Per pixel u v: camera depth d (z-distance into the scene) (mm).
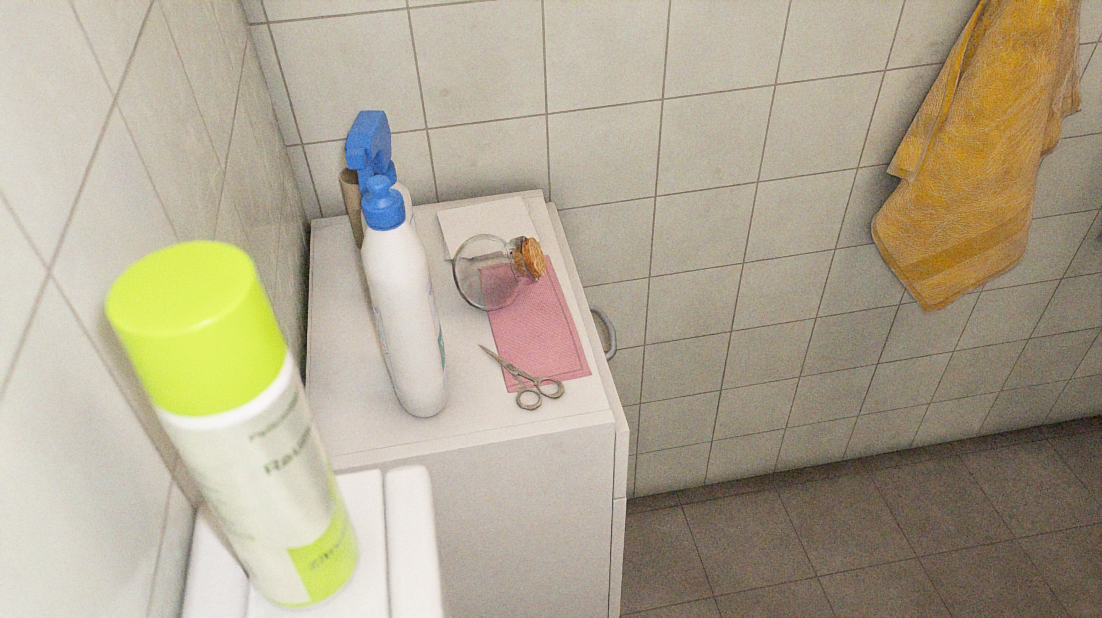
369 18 896
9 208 329
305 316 934
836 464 1706
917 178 1098
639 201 1140
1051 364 1611
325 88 941
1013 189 1073
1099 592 1493
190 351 295
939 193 1098
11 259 325
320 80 933
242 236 699
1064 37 979
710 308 1317
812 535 1590
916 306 1412
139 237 463
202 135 625
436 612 428
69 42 412
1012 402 1679
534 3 919
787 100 1072
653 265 1228
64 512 335
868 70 1064
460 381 836
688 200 1155
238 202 704
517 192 1071
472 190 1075
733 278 1280
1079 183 1281
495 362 853
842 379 1516
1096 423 1764
